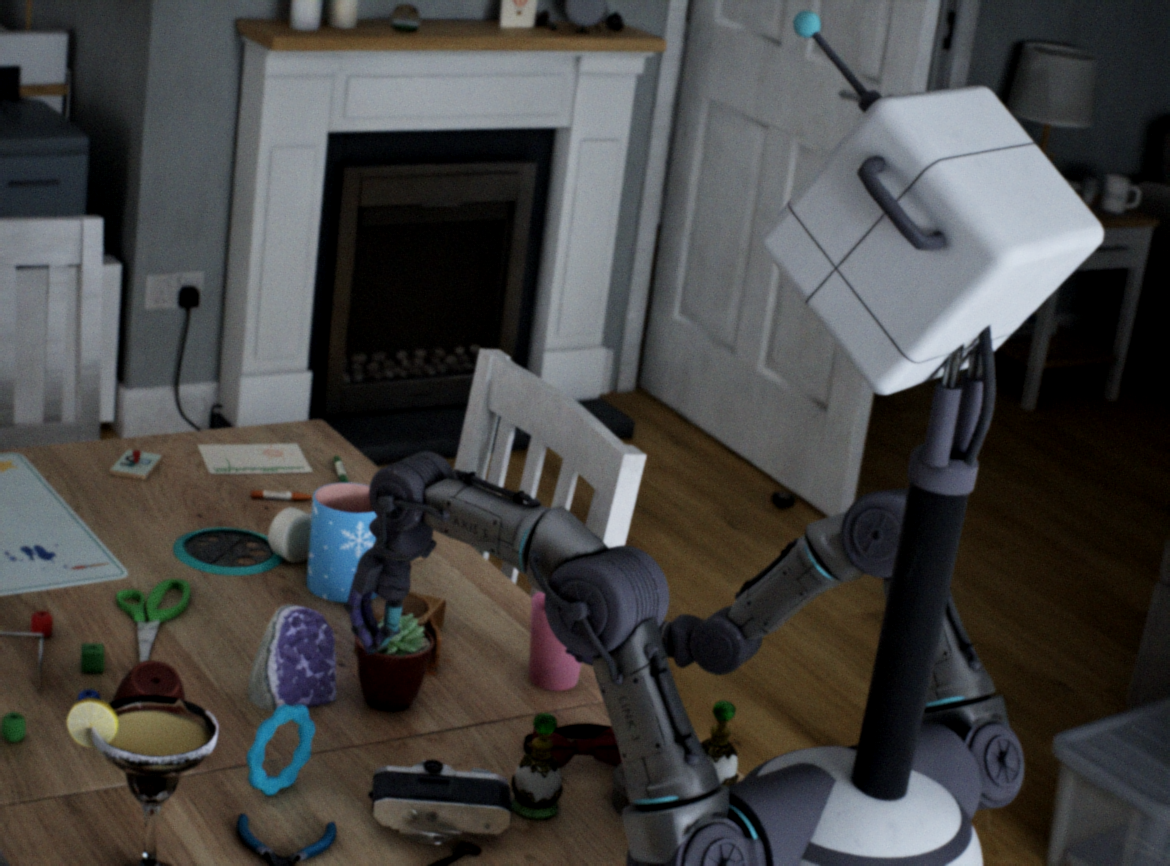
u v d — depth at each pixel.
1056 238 1.660
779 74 5.085
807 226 1.713
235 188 4.871
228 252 4.960
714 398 5.440
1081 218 1.705
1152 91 6.423
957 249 1.625
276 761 2.232
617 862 2.136
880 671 1.830
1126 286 6.094
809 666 4.309
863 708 4.162
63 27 5.166
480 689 2.445
